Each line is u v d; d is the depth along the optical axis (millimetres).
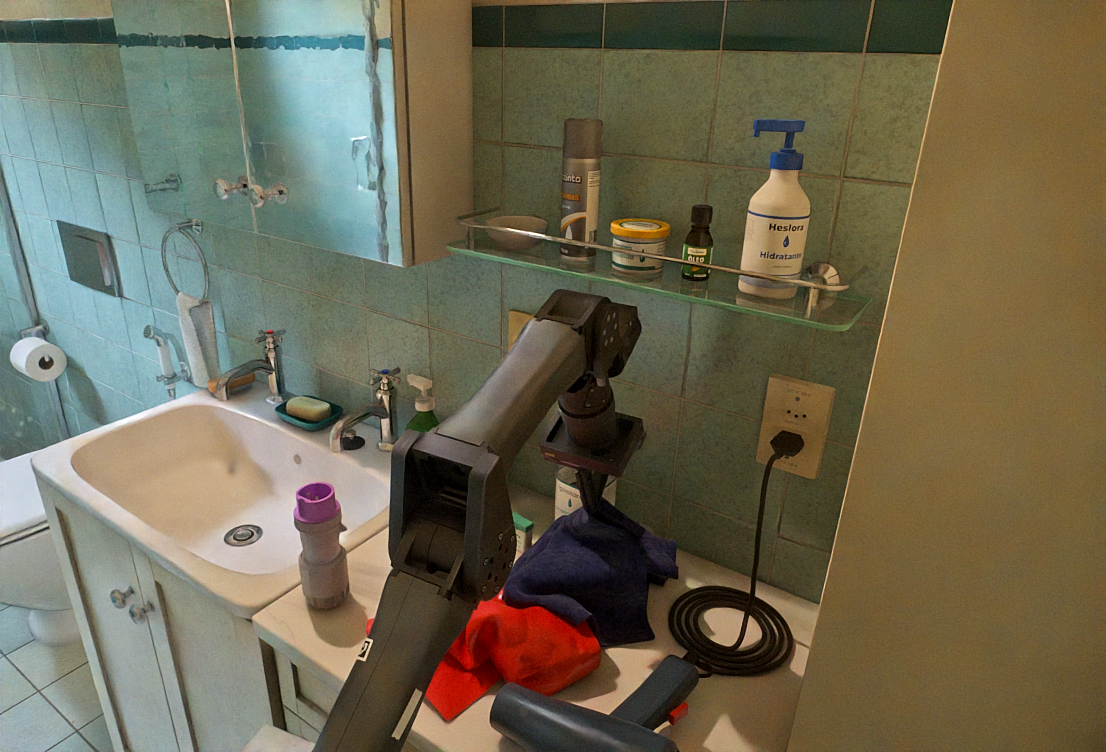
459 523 573
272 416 1429
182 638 1142
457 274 1157
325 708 944
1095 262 425
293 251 1383
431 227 1029
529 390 613
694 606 946
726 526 1011
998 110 429
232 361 1637
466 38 993
